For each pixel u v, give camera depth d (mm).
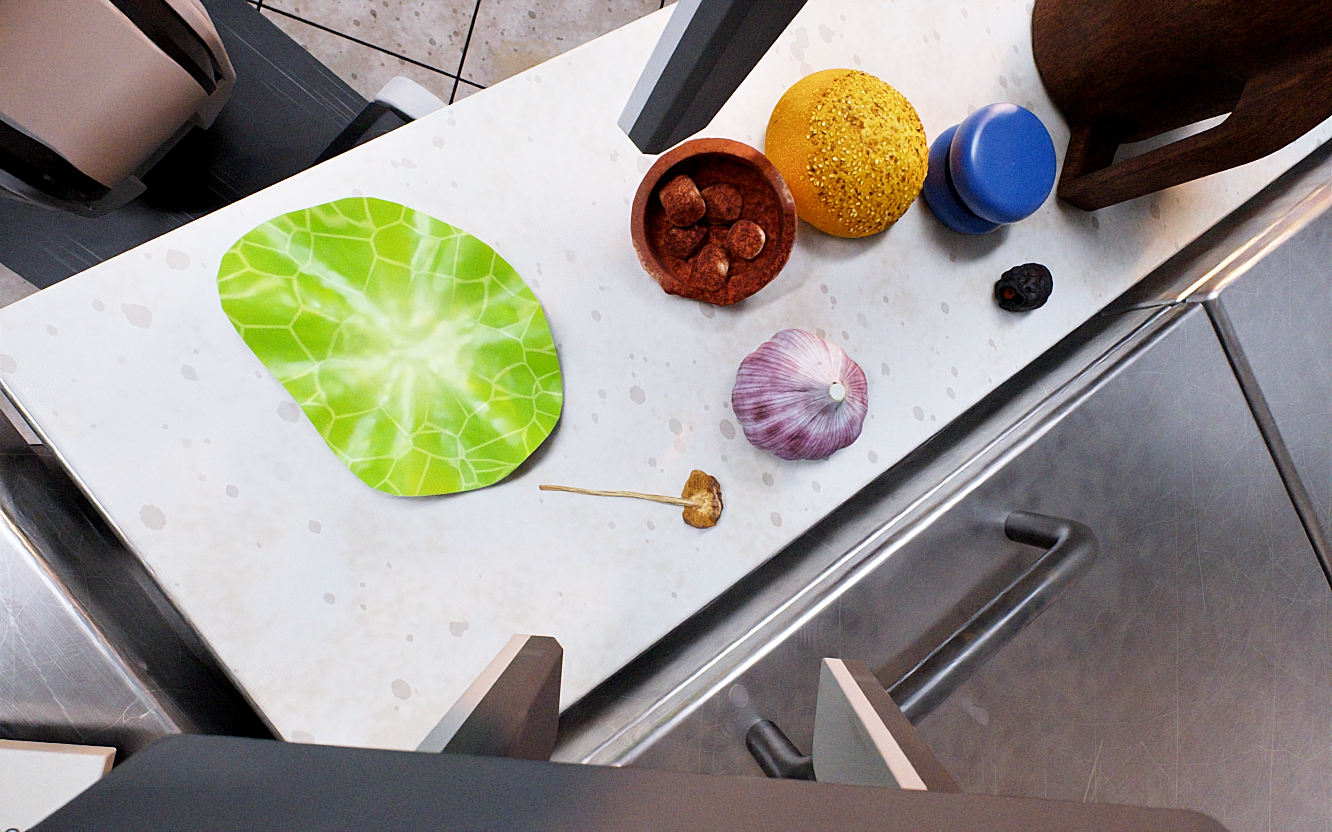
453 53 1097
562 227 265
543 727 103
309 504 238
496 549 257
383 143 245
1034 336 334
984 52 326
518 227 260
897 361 310
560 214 264
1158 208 359
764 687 242
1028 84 334
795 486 294
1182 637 304
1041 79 336
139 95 457
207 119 617
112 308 221
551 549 263
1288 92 236
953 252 320
